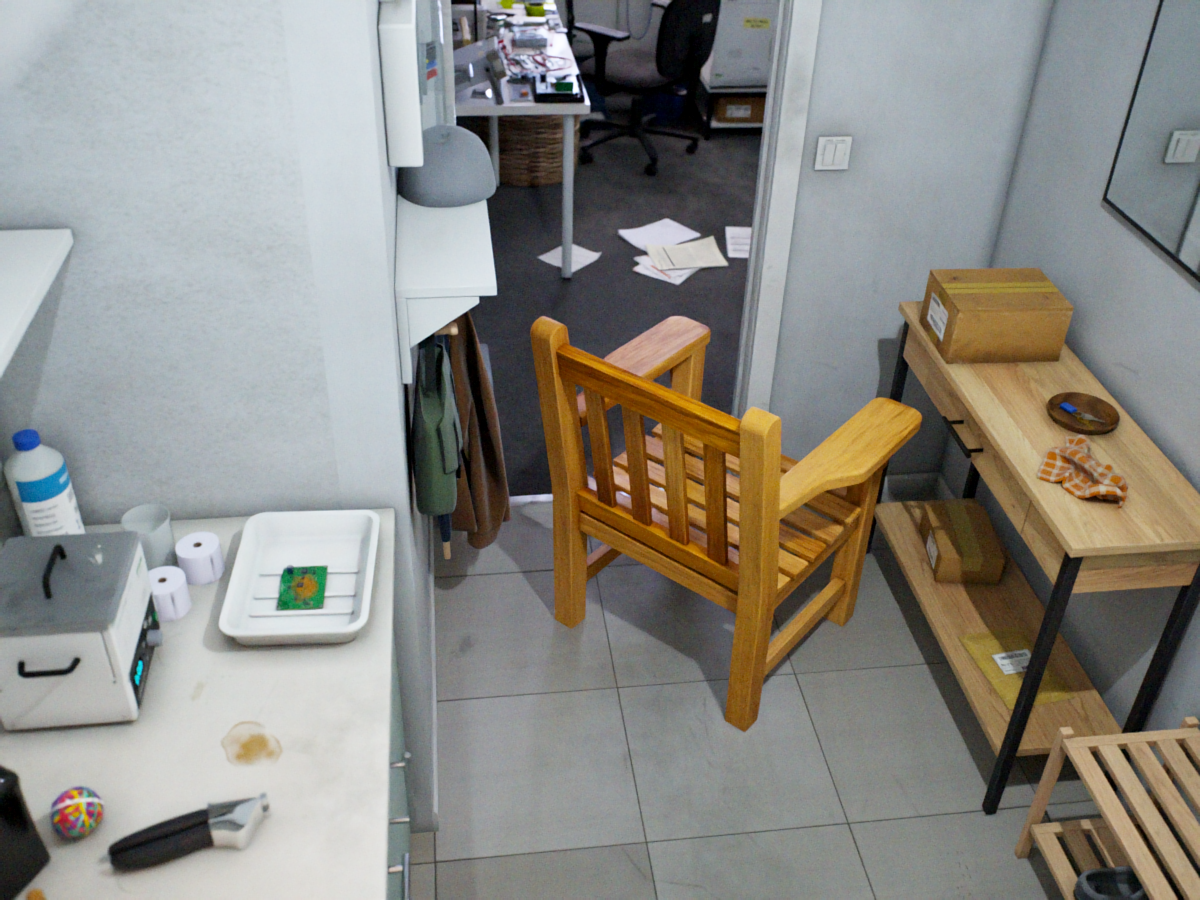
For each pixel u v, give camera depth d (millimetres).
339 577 1893
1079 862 2417
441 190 2236
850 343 3298
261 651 1758
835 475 2563
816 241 3100
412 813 1795
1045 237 2906
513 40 4900
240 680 1709
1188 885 2069
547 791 2663
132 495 1966
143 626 1676
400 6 1920
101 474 1935
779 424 2276
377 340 1861
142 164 1653
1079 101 2720
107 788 1547
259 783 1561
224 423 1911
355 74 1622
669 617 3141
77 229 1694
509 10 5273
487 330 4371
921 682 2976
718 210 5335
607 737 2797
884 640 3095
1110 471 2330
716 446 2383
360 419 1941
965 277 2761
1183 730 2362
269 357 1853
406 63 1869
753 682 2733
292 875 1449
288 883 1440
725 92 5921
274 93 1622
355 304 1821
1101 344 2680
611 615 3141
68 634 1525
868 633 3115
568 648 3035
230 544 1956
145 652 1680
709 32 5467
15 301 1507
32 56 1553
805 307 3212
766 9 5687
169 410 1883
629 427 2554
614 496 2778
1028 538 2384
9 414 1849
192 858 1465
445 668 2964
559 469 2787
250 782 1562
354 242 1762
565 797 2651
